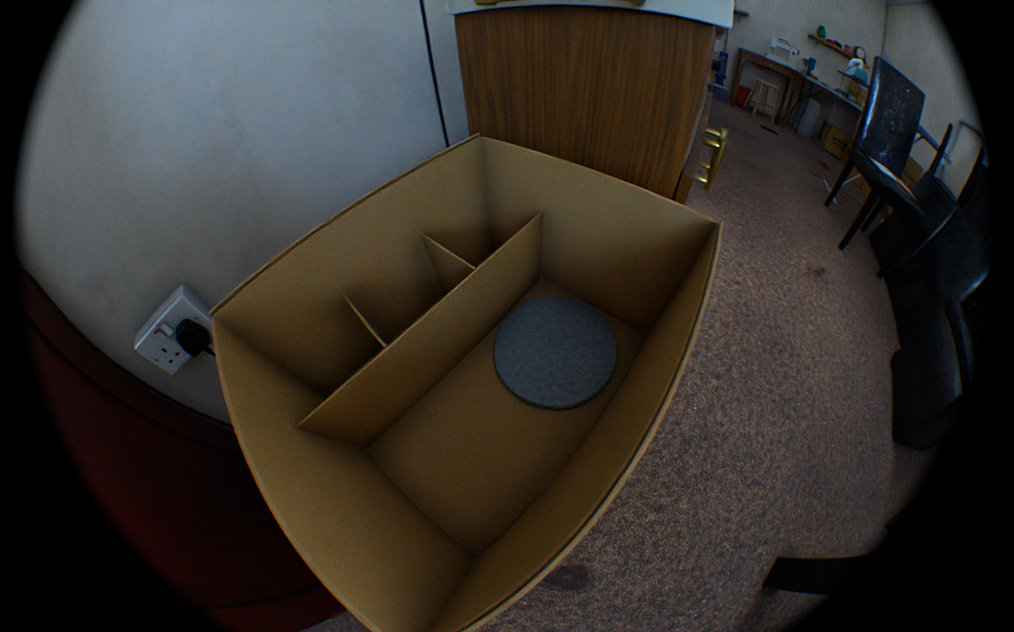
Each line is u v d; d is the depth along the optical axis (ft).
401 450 0.914
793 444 1.024
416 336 0.882
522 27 1.031
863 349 1.230
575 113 1.166
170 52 0.358
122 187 0.367
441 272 1.289
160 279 0.613
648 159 1.068
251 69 0.710
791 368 1.535
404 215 1.091
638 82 0.895
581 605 0.596
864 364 1.104
